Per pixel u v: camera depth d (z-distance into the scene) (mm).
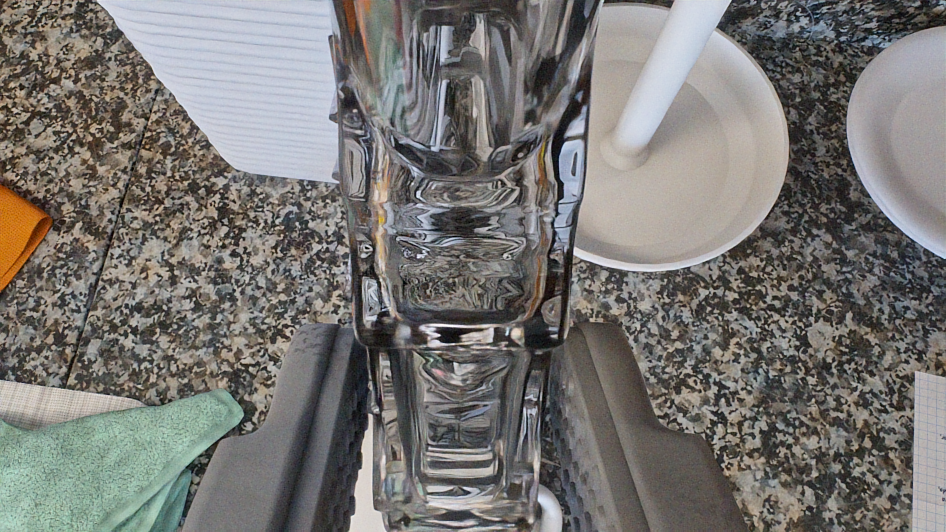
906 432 356
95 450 332
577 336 94
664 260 370
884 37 425
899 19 408
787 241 392
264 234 397
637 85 338
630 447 73
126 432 339
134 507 325
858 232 393
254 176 409
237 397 366
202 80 307
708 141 409
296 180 408
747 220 368
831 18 414
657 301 381
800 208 399
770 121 388
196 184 408
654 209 395
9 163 414
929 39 387
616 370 86
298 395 81
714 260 389
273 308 382
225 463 71
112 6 264
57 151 416
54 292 387
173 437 342
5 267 389
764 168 385
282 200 404
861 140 366
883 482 348
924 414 358
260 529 63
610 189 400
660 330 376
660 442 74
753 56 433
